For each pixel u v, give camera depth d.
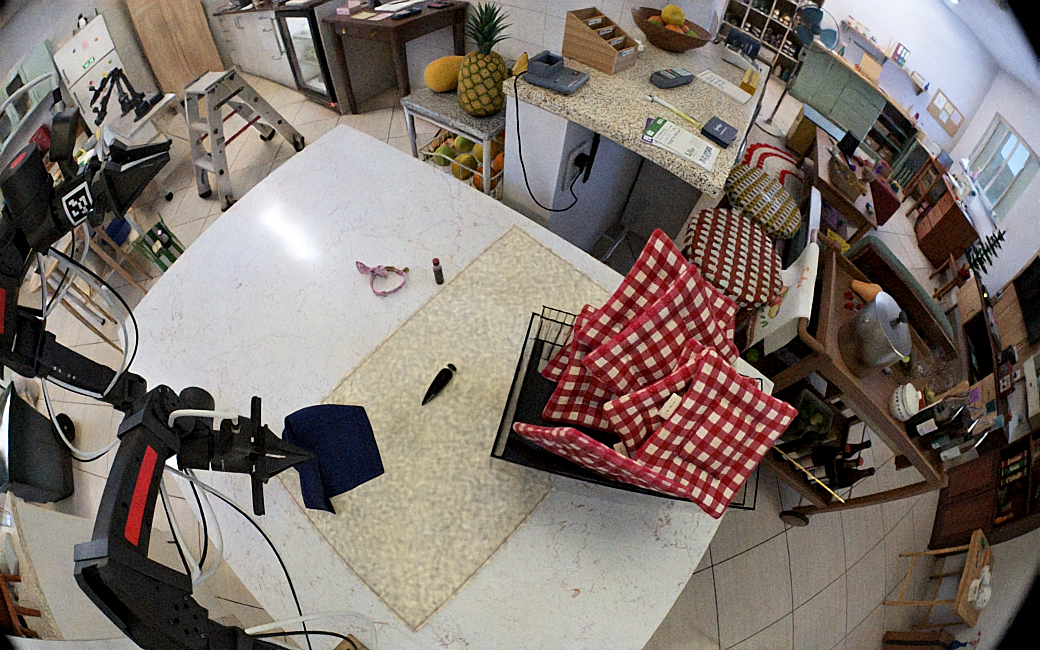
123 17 1.324
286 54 1.994
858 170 1.721
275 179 0.855
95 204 0.180
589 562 0.480
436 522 0.502
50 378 0.237
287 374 0.604
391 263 0.725
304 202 0.809
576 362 0.404
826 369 0.604
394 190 0.826
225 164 1.592
